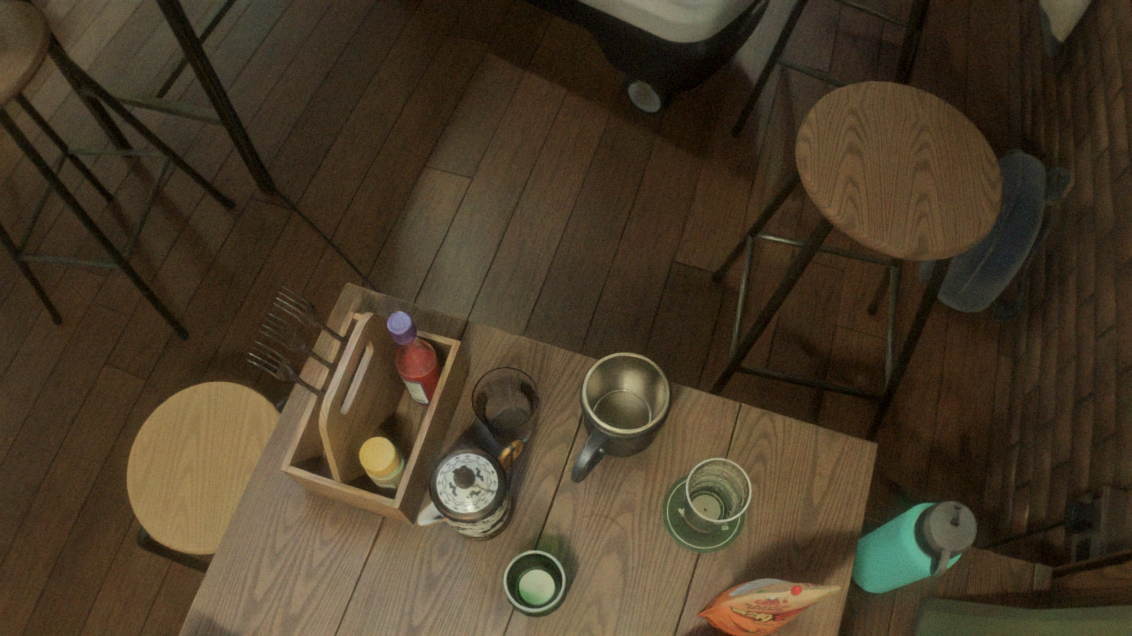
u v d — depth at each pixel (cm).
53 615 152.7
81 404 174.8
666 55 178.2
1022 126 207.0
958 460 166.6
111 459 168.8
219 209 198.8
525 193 199.0
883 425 170.6
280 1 234.1
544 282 193.7
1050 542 133.1
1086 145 161.4
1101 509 112.3
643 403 92.1
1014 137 207.2
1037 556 136.3
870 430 154.1
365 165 203.9
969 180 107.5
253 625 83.1
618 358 86.6
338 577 85.6
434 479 79.1
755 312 183.5
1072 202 163.0
